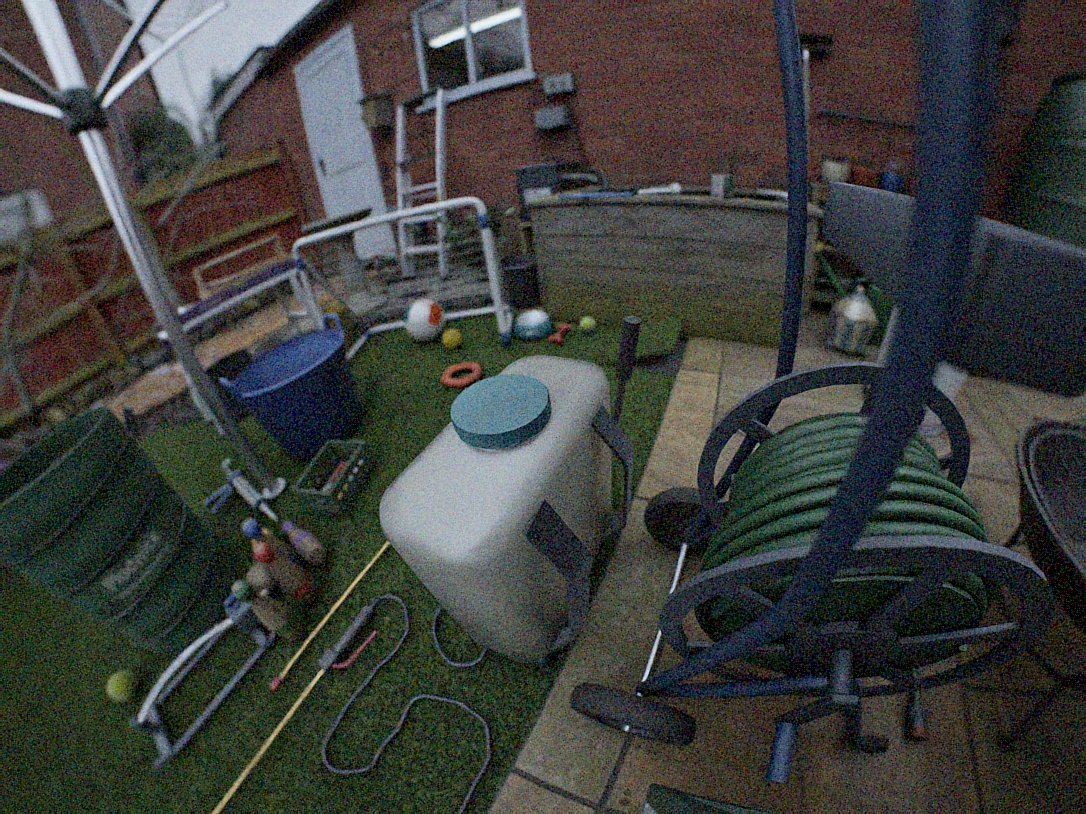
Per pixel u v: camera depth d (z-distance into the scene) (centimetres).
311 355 116.0
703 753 37.6
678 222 120.3
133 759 26.4
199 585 52.0
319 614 60.2
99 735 27.1
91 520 32.2
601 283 147.6
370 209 174.3
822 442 29.7
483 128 195.1
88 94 25.9
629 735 41.9
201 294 108.7
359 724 43.1
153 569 42.1
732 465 46.1
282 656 51.7
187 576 49.7
